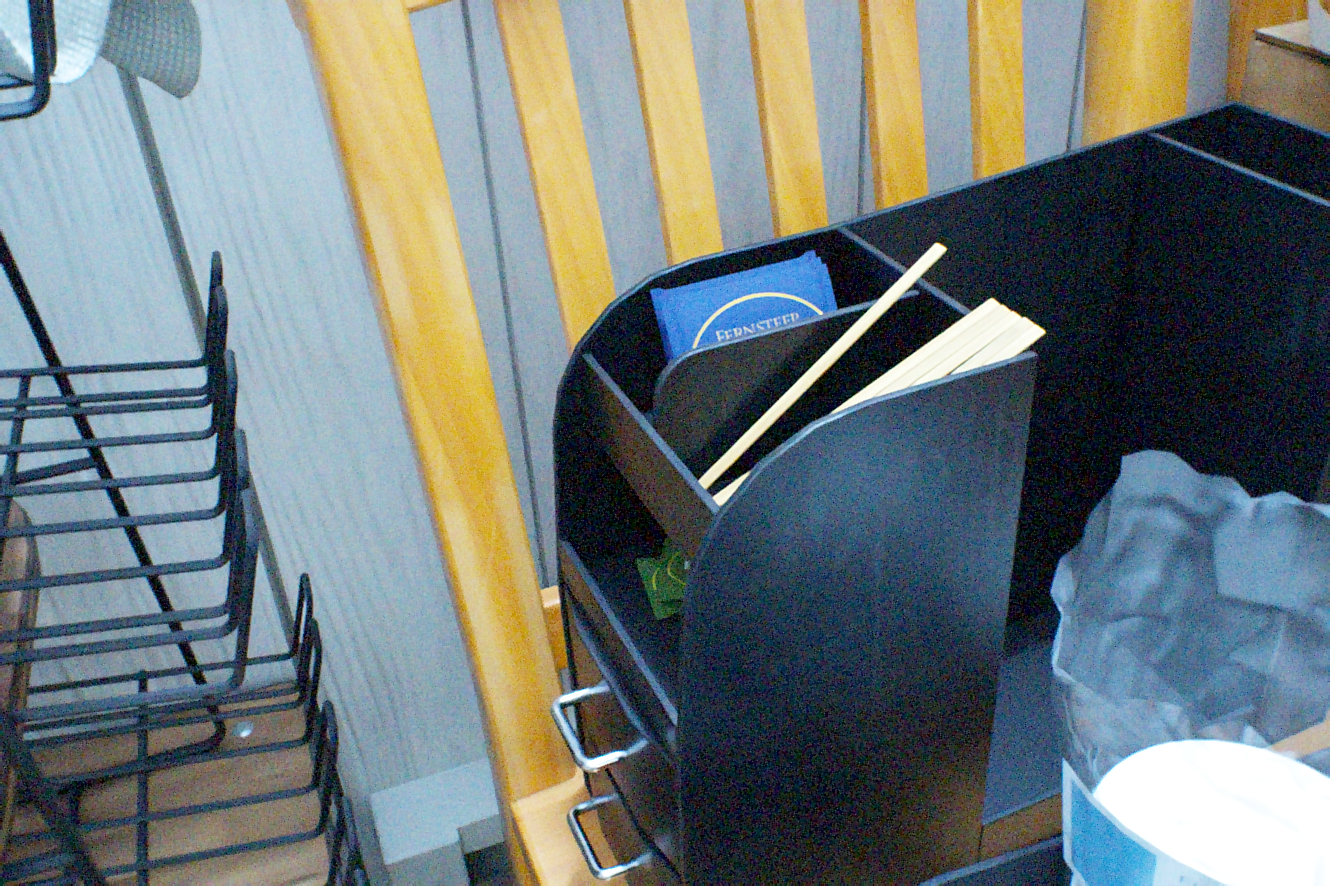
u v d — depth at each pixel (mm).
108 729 643
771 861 502
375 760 859
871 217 530
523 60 532
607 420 494
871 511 428
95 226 619
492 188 685
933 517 442
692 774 456
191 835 679
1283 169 568
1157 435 619
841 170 758
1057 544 691
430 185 502
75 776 614
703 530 421
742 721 453
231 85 610
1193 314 574
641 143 703
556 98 542
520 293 722
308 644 657
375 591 789
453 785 874
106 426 672
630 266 739
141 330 653
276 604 768
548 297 730
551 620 609
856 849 523
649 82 559
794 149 596
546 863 593
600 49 667
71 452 672
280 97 621
